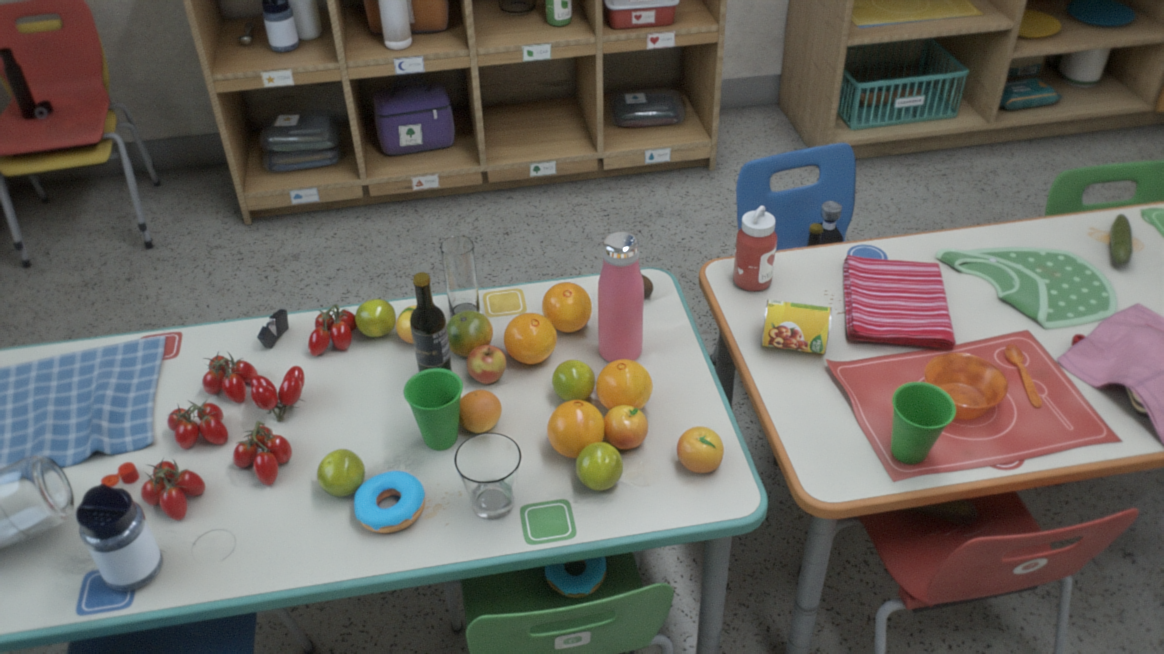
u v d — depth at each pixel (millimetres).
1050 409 1546
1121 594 1879
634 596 1298
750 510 1413
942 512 1642
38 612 1314
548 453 1505
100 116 2665
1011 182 2951
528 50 2698
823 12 2873
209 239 2830
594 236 2795
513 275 2669
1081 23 3034
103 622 1302
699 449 1432
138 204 2739
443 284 2647
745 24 3165
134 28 2850
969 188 2932
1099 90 3178
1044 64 3322
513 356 1625
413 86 2928
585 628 1347
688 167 3057
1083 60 3140
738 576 1930
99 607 1317
